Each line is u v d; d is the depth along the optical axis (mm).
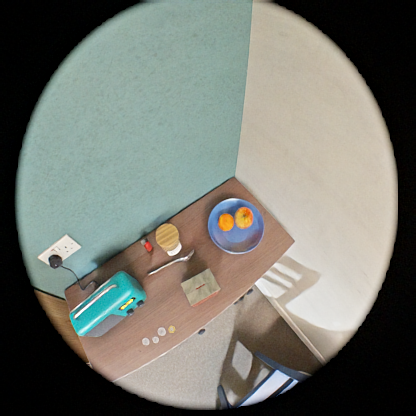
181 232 731
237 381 959
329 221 519
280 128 531
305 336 1031
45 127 262
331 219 508
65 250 477
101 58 259
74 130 316
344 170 399
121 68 301
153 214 692
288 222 718
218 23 344
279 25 328
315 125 418
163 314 562
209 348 1112
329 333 747
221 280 627
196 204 800
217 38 375
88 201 454
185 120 507
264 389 626
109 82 304
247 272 640
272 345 1094
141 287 576
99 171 426
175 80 400
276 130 550
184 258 648
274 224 740
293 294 939
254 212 738
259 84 504
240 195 821
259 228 706
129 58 296
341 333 648
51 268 479
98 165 413
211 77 456
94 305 430
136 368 448
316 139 437
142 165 513
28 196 306
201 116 534
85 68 251
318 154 454
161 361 1047
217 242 682
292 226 705
